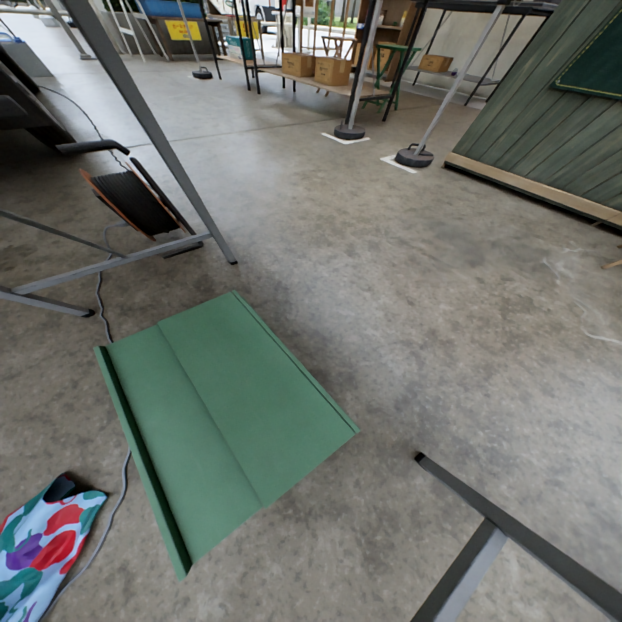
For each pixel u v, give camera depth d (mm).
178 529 284
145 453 327
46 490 353
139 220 567
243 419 353
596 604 166
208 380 386
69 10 198
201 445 338
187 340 430
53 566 311
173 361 414
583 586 176
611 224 909
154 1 2521
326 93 2162
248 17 1628
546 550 206
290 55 1701
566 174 913
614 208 875
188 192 410
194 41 3344
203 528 285
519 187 1043
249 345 430
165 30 3114
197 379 387
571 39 714
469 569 227
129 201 527
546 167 943
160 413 361
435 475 356
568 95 786
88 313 556
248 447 331
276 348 429
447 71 2386
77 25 209
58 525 335
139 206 545
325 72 1583
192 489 307
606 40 667
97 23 210
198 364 403
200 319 460
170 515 290
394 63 2673
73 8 198
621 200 849
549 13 1755
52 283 432
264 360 413
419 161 1201
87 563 320
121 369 401
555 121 845
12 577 298
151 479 305
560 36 724
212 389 378
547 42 749
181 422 355
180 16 2706
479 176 1146
